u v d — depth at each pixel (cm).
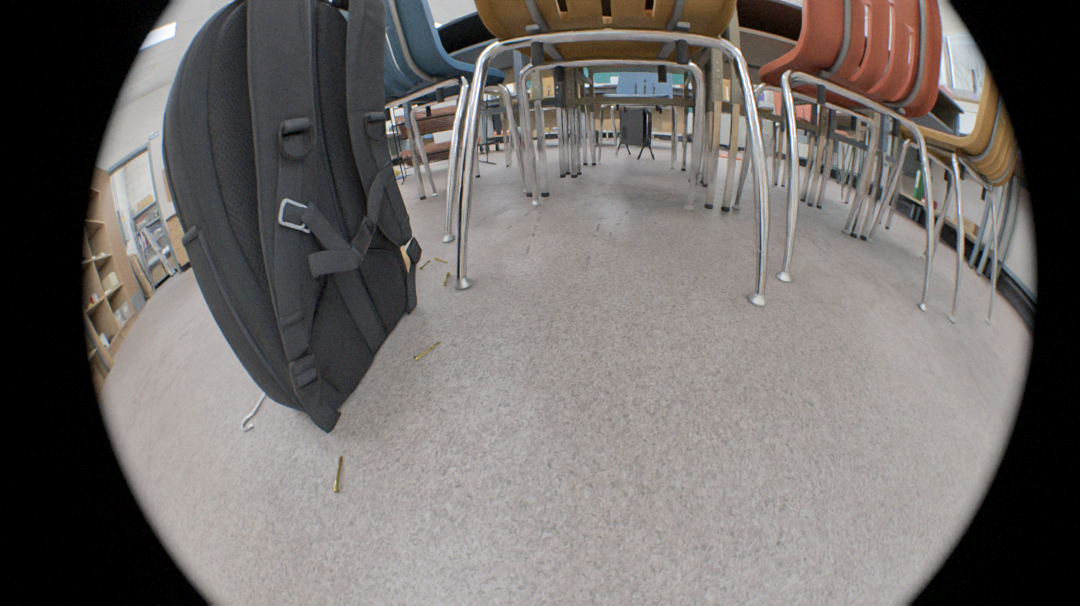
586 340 30.5
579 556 11.7
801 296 33.4
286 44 7.2
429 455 18.4
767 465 14.7
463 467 17.8
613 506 14.8
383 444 18.7
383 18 16.5
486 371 27.1
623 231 58.6
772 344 26.2
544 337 31.4
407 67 49.1
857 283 34.1
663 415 21.2
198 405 12.8
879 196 158.5
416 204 101.3
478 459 18.5
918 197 83.5
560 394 24.3
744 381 22.7
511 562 11.3
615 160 178.0
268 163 10.0
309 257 14.8
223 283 9.5
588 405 23.1
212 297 9.0
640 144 182.3
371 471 16.1
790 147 33.7
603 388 24.6
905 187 110.9
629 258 47.4
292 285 14.0
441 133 314.0
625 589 9.2
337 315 21.3
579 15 29.9
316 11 10.2
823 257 44.4
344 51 16.2
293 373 13.4
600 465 17.9
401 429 20.4
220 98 5.1
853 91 23.9
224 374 20.4
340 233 22.8
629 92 160.4
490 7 28.7
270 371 13.5
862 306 28.3
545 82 167.1
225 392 17.6
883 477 7.4
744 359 25.2
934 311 19.7
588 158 192.6
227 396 17.2
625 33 31.3
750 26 50.2
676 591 8.3
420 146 94.8
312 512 10.7
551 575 10.5
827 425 15.3
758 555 8.6
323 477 14.1
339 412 20.8
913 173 88.9
